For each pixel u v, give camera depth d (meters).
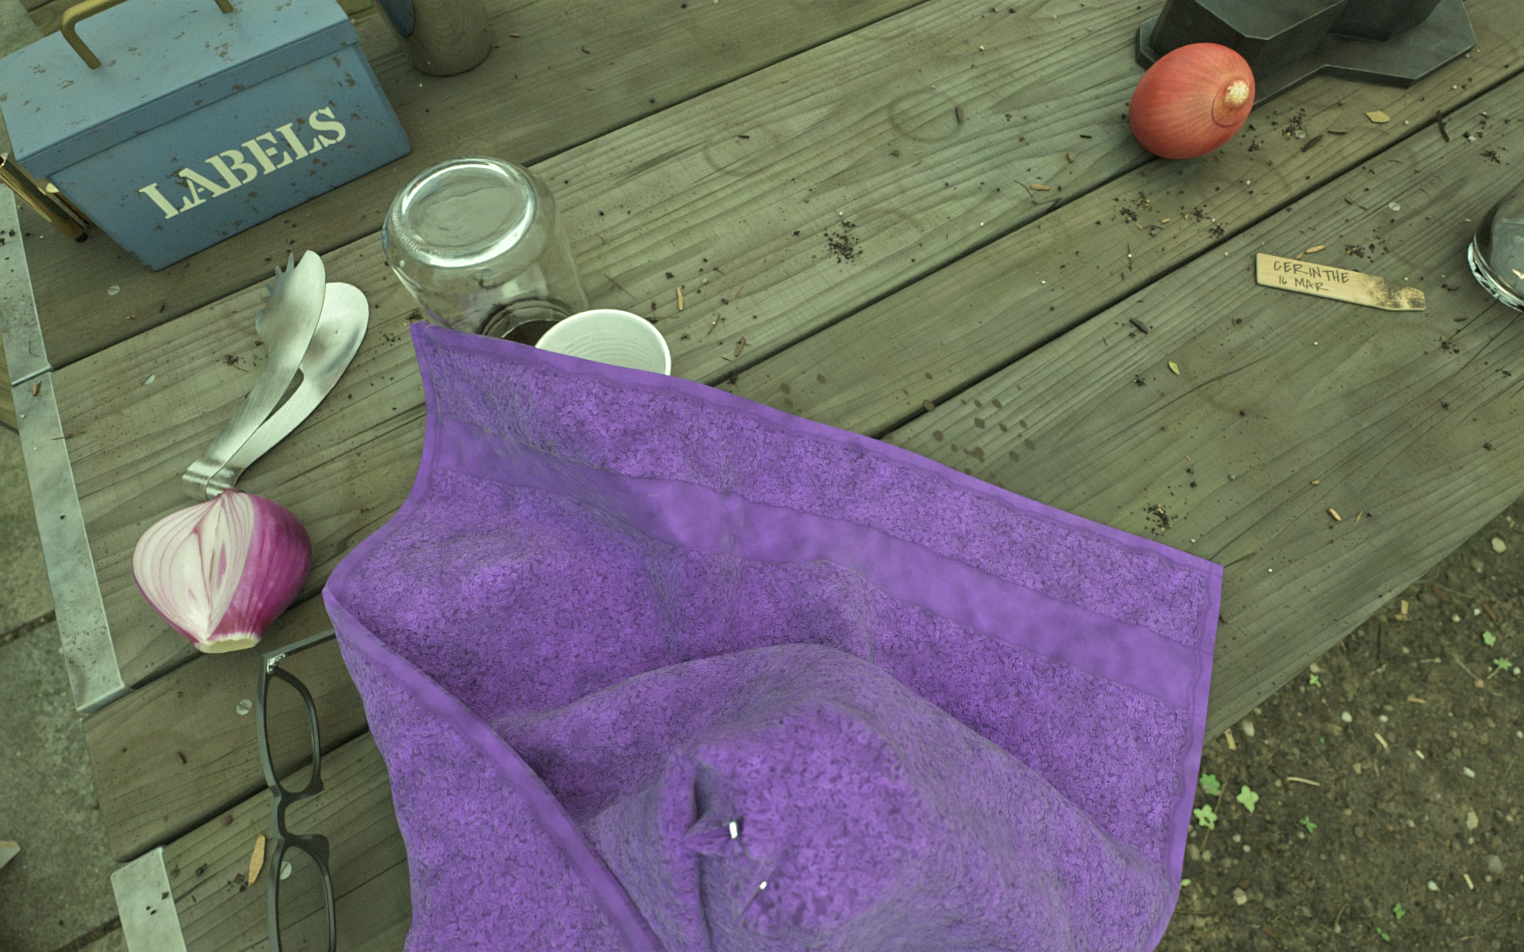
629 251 0.485
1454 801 1.073
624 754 0.325
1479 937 0.999
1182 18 0.522
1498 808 1.069
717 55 0.566
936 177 0.512
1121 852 0.313
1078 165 0.516
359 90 0.469
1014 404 0.436
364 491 0.414
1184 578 0.385
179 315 0.470
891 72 0.557
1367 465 0.418
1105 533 0.397
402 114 0.541
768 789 0.234
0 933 1.002
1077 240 0.488
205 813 0.347
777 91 0.549
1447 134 0.530
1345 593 0.387
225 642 0.341
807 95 0.547
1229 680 0.369
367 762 0.354
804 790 0.236
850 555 0.386
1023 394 0.438
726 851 0.235
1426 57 0.552
